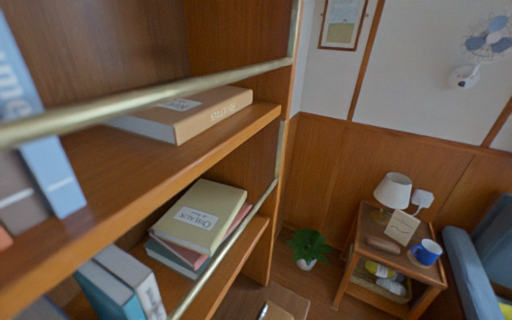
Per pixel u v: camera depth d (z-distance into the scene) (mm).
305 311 626
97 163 205
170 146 240
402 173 1270
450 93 1021
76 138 247
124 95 123
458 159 1114
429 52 995
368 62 1120
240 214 479
